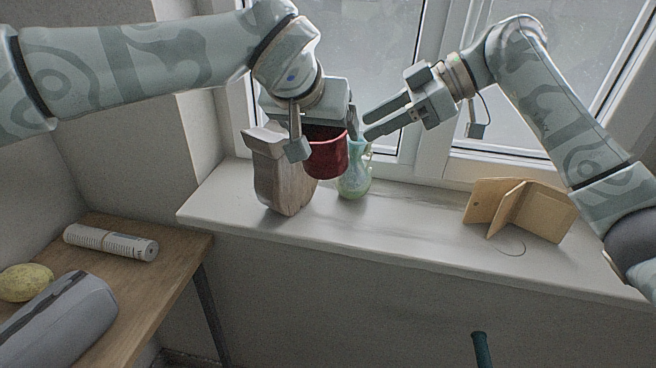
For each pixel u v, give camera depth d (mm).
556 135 403
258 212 692
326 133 577
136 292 707
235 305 1034
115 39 259
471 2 494
